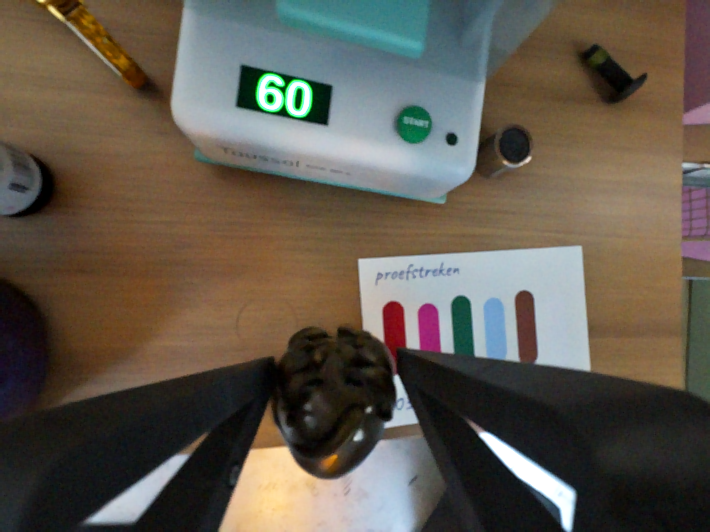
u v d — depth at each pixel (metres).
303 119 0.120
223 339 0.163
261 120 0.118
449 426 0.079
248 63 0.117
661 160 0.211
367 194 0.177
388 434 0.177
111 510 0.320
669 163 0.212
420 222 0.182
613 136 0.205
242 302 0.165
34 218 0.150
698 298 1.287
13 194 0.132
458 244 0.186
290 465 0.350
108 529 0.316
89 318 0.153
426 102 0.129
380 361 0.107
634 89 0.188
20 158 0.134
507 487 0.065
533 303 0.192
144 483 0.326
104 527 0.318
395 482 0.370
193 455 0.073
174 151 0.161
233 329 0.164
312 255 0.172
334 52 0.123
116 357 0.155
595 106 0.203
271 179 0.169
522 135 0.169
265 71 0.118
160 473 0.328
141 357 0.157
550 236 0.196
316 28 0.086
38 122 0.151
